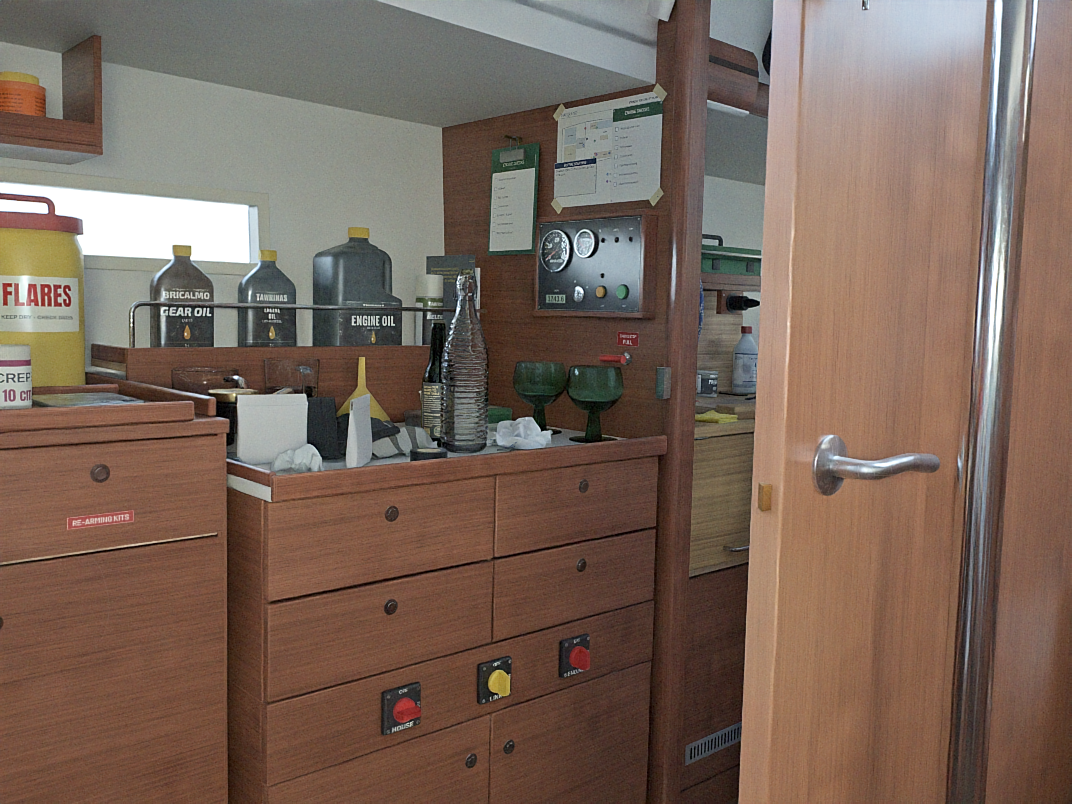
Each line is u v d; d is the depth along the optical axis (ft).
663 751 6.417
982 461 2.193
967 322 2.221
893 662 2.806
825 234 2.393
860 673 2.683
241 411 5.000
